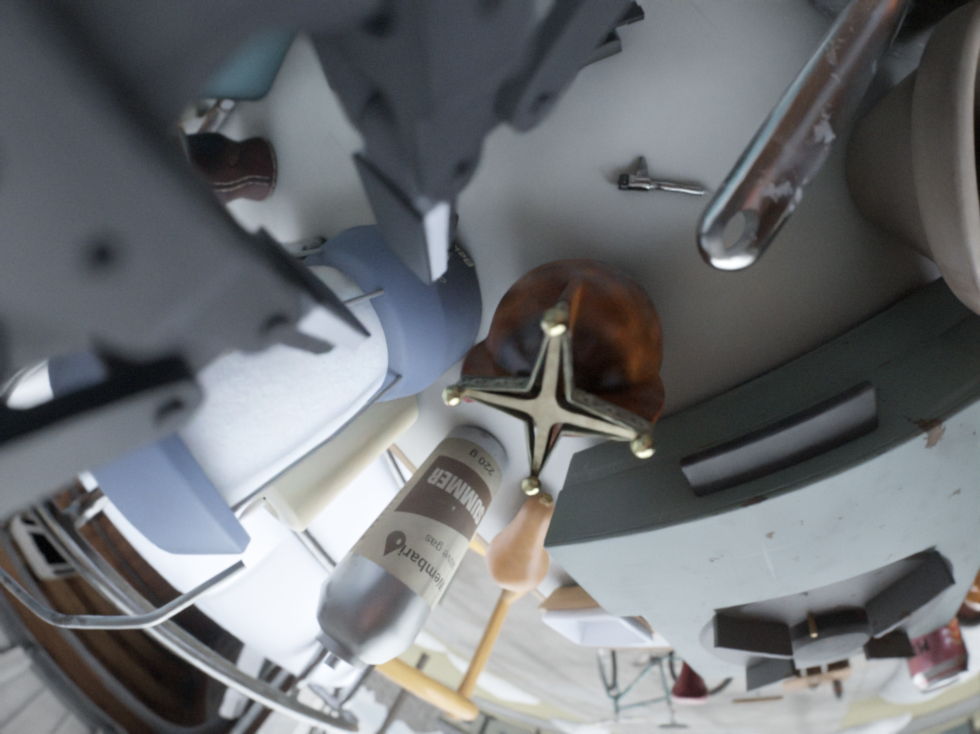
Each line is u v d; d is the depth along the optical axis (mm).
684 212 133
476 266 194
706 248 71
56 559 921
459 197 176
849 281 107
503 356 119
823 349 116
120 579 157
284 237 254
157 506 50
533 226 168
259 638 322
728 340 152
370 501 535
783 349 139
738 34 78
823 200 98
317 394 106
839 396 72
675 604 134
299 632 363
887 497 63
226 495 80
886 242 88
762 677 148
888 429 63
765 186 59
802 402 106
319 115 180
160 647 1790
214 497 61
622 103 119
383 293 135
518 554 252
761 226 63
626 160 132
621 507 138
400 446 326
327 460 186
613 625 297
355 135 179
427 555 164
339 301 73
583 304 104
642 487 140
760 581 104
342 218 217
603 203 148
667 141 120
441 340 163
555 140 141
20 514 781
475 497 211
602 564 139
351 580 138
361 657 119
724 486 103
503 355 119
